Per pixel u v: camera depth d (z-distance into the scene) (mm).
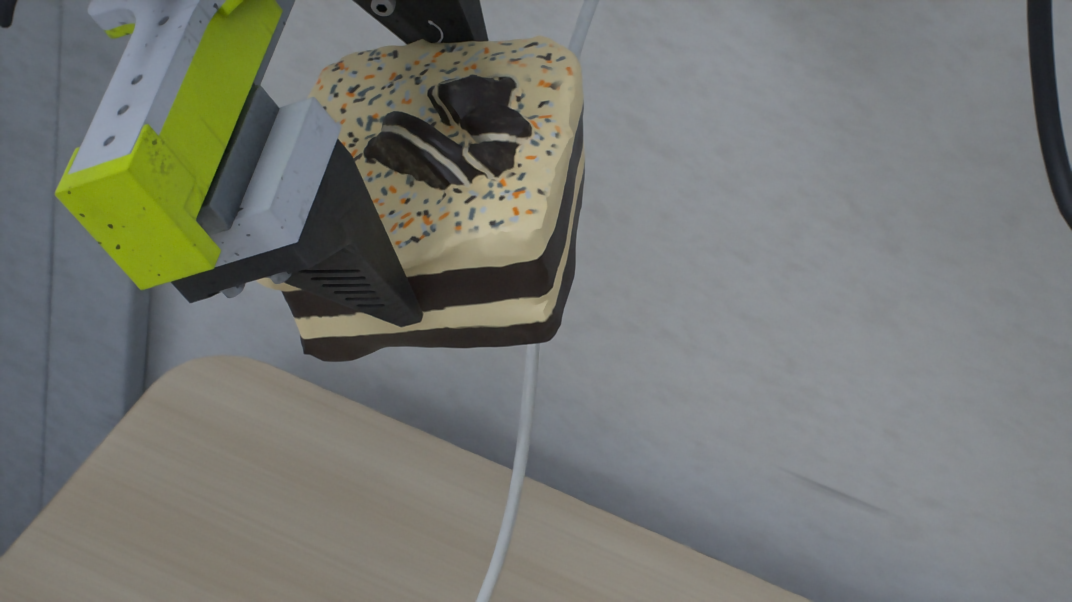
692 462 1126
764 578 1145
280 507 1095
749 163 1034
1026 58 962
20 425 1256
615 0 1018
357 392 1181
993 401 1049
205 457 1107
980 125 984
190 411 1123
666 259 1075
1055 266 1004
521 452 977
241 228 708
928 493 1086
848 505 1106
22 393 1243
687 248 1068
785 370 1081
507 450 1164
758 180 1036
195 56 711
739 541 1140
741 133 1028
